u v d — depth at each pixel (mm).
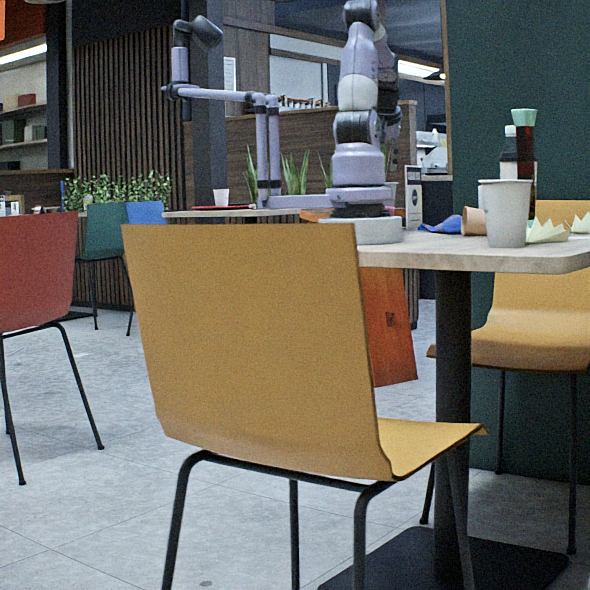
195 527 2060
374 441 1049
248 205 4553
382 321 3571
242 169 6982
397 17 7916
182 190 7407
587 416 2199
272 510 2170
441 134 10977
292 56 8325
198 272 1093
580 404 2208
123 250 5517
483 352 1936
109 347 4601
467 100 2309
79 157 8226
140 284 1193
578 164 2136
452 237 1620
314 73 8669
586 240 1460
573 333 2084
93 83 7989
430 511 2117
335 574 1772
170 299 1147
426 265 1269
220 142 5818
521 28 2178
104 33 7851
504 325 2210
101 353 4429
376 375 3517
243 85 7789
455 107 2334
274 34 8087
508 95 2231
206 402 1161
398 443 1262
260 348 1074
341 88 1486
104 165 8003
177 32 1666
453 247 1357
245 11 7744
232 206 4462
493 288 2333
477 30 2259
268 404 1095
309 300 1022
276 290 1037
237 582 1744
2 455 2645
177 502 1267
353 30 1507
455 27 2298
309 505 2199
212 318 1103
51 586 1705
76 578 1751
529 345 2008
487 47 2248
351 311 1007
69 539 1971
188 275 1107
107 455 2661
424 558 1797
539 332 2140
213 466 2544
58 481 2402
